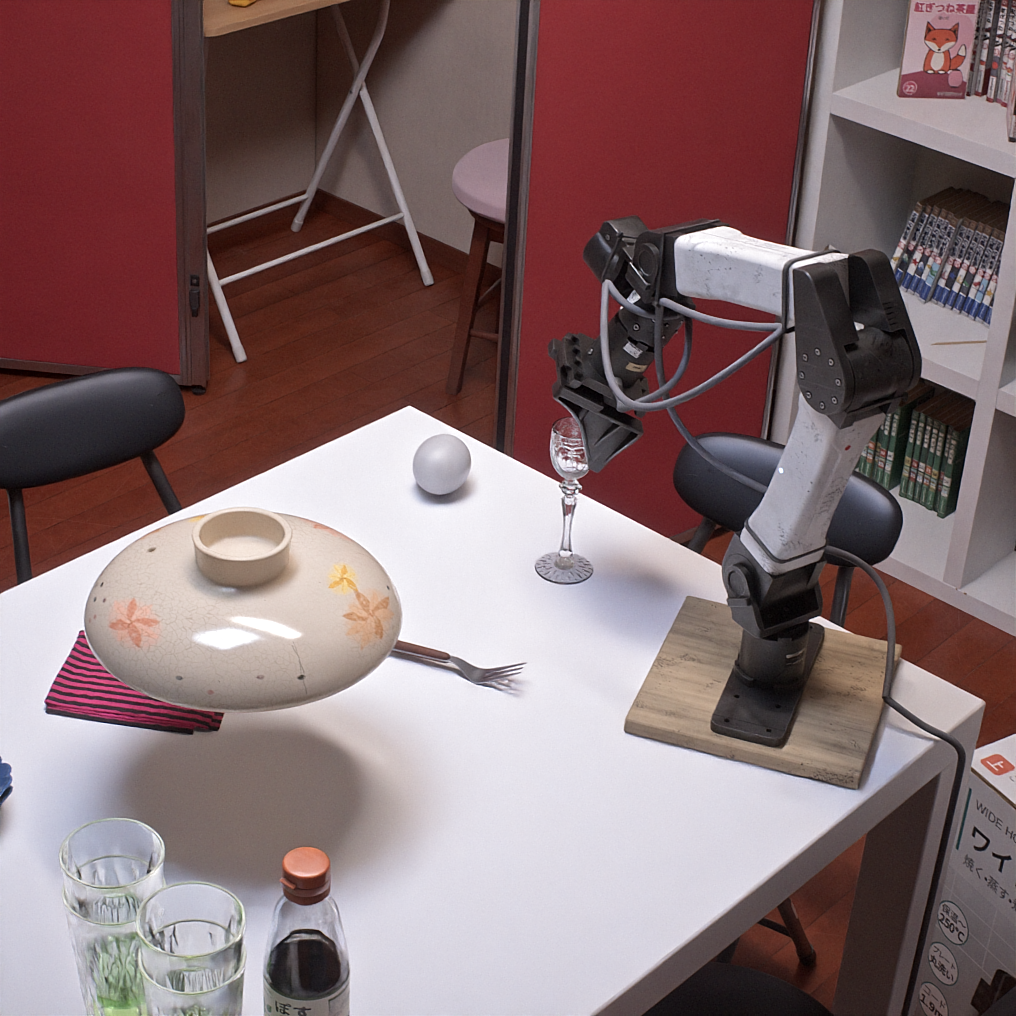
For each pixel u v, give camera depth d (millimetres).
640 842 1773
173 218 3700
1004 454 3271
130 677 1652
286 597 1687
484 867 1737
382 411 3855
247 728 1889
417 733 1894
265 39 4367
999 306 3105
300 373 3972
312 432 3775
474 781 1837
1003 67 3162
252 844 1749
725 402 3373
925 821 1988
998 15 3157
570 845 1766
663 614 2080
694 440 1985
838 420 1728
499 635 2036
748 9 3013
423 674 1974
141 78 3573
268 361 4009
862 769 1852
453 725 1907
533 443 3126
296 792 1813
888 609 1966
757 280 1793
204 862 1726
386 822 1783
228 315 3979
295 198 4447
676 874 1739
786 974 2606
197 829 1763
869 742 1882
